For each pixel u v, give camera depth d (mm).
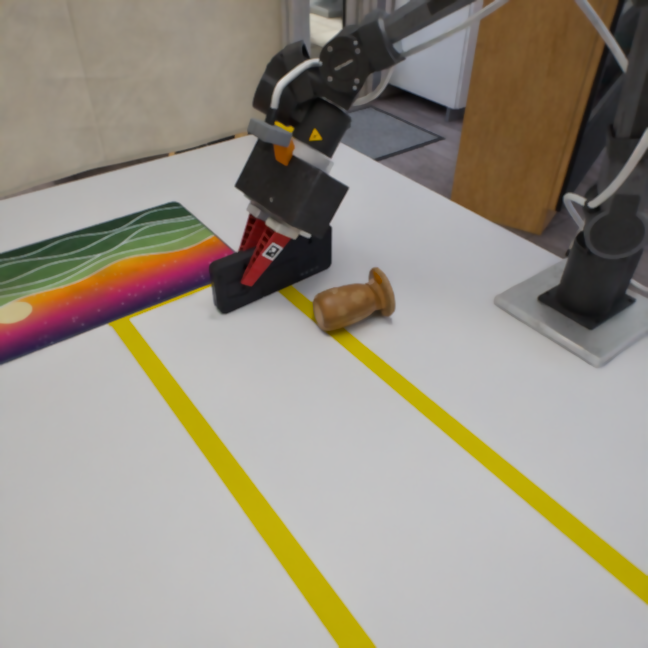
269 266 746
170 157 1105
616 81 2234
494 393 638
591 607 463
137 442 586
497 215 2334
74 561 491
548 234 2290
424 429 599
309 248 775
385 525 516
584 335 692
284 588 473
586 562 491
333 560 491
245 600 465
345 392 639
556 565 489
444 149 2912
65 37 930
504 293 755
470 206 2378
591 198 669
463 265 829
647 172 595
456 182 2354
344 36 600
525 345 699
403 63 3274
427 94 3215
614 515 525
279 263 755
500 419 610
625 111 576
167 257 840
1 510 528
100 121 1026
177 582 477
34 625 452
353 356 683
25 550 499
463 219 929
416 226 912
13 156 964
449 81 3059
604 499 537
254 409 619
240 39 1094
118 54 982
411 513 525
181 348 693
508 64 2012
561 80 1950
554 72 1948
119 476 555
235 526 515
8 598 468
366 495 539
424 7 571
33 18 892
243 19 1077
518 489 544
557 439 590
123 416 612
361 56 607
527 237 2273
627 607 463
